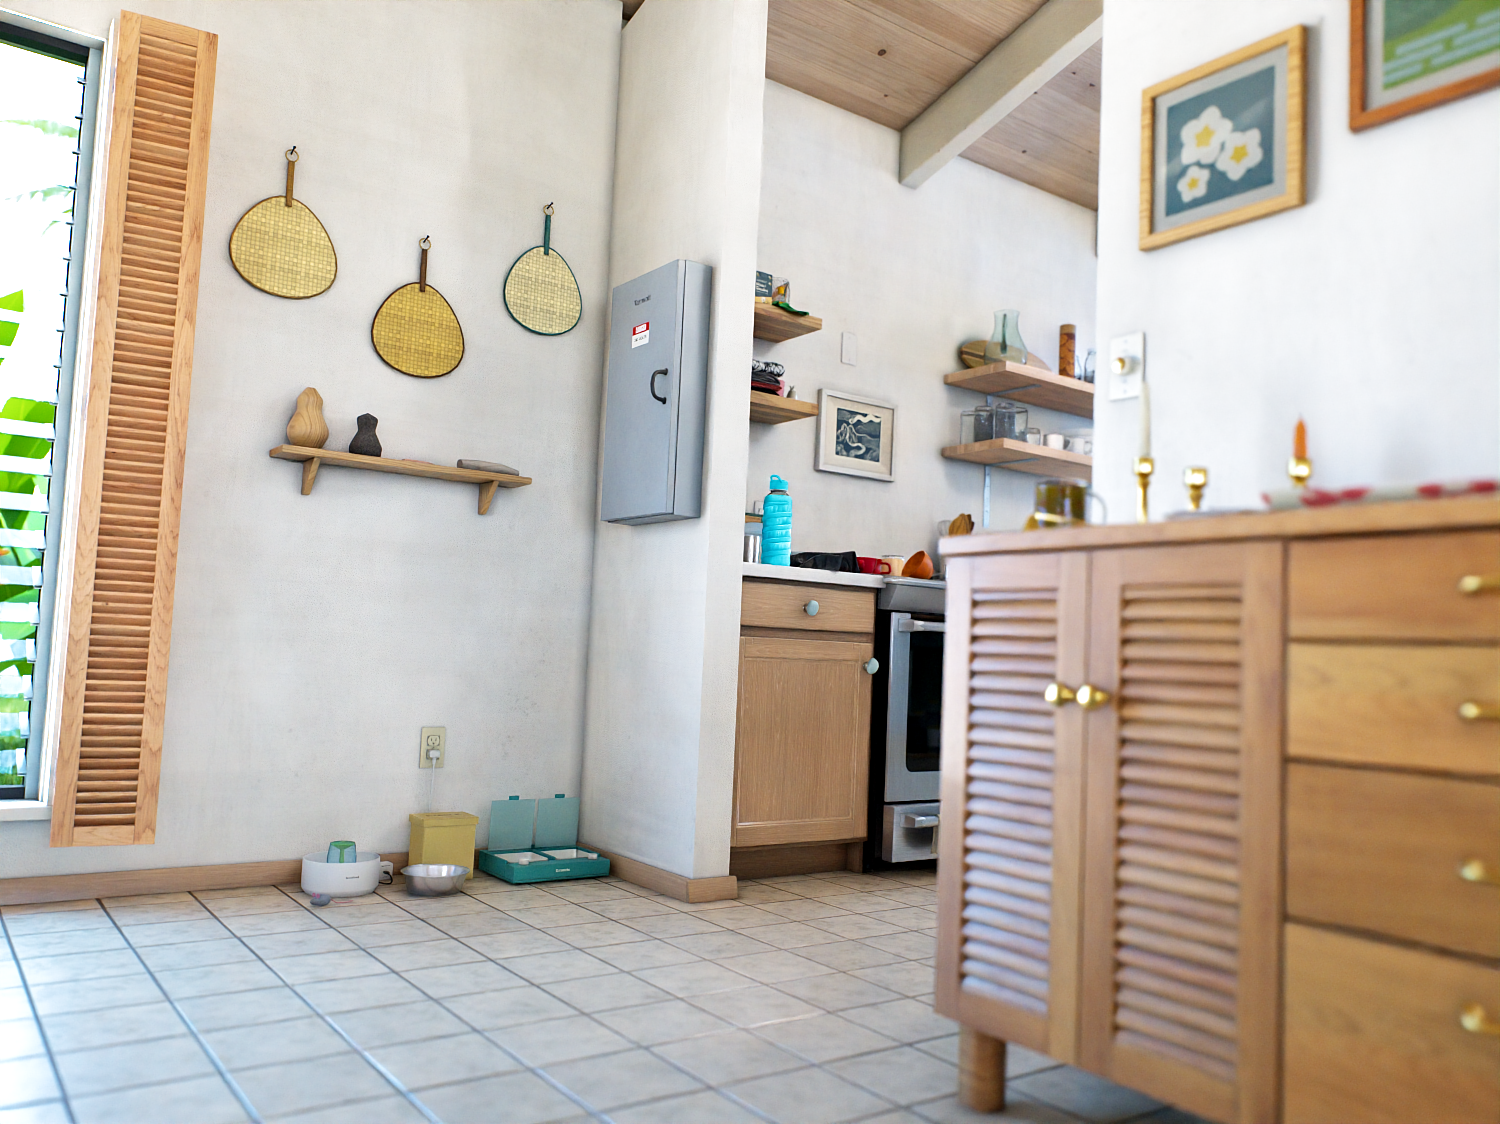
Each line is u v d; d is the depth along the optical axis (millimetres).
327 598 3177
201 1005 2050
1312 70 1858
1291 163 1848
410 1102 1666
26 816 2700
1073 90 4490
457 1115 1624
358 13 3277
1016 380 4587
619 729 3446
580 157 3680
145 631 2783
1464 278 1650
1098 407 2143
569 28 3671
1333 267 1805
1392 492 1313
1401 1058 1215
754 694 3331
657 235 3491
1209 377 1963
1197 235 1992
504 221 3520
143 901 2805
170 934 2514
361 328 3254
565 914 2866
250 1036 1904
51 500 2862
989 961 1672
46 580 2850
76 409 2837
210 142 3037
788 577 3381
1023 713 1666
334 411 3203
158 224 2836
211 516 3010
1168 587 1488
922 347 4629
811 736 3449
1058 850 1586
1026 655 1674
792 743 3406
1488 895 1161
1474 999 1164
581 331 3663
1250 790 1371
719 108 3268
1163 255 2055
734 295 3220
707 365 3215
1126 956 1493
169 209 2841
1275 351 1871
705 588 3138
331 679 3176
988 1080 1723
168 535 2809
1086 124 4697
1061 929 1572
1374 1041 1238
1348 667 1290
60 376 2896
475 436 3443
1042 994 1593
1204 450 1960
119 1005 2029
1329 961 1282
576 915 2860
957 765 1747
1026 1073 1893
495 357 3489
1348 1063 1257
